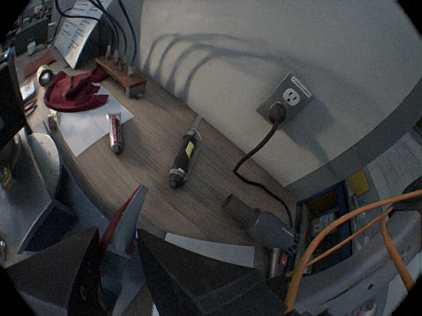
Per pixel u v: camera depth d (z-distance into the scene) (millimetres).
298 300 61
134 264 140
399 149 776
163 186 257
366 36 95
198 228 244
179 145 326
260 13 186
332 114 244
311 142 310
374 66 122
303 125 297
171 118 358
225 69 302
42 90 171
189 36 277
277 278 111
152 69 383
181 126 360
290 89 228
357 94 184
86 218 136
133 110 311
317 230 1332
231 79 313
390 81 108
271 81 274
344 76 182
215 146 381
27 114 127
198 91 371
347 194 980
